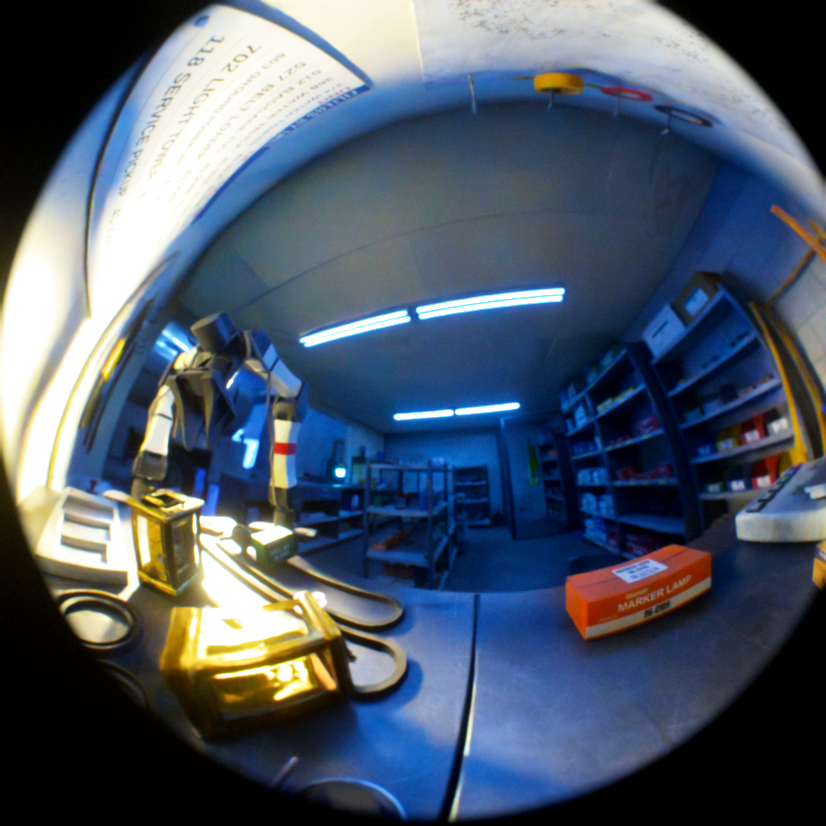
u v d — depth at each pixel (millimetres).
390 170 658
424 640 122
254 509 1308
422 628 143
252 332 315
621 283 1132
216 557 163
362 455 3926
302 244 940
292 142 242
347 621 135
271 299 1272
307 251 988
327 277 1185
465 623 150
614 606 89
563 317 1540
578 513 2489
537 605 162
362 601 188
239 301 1217
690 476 688
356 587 213
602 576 135
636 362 1167
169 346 1993
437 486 4465
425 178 703
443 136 527
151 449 213
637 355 1188
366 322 1485
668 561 99
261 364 349
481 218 886
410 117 424
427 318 1606
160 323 860
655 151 322
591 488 2153
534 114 393
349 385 2699
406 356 2102
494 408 3393
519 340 1857
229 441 2442
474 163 633
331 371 2338
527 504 3789
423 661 92
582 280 1179
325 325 1608
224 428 230
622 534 1203
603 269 1063
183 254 386
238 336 284
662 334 949
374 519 3075
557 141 477
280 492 418
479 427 4939
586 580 139
